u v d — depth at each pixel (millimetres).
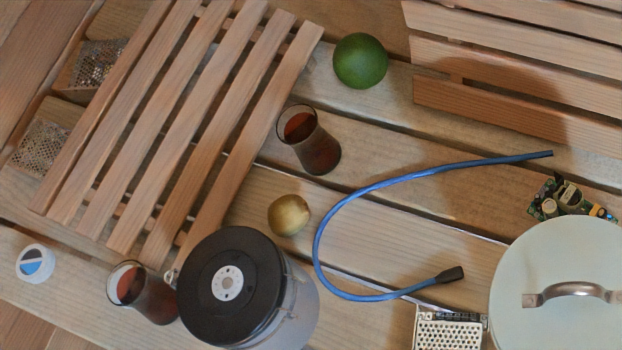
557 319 619
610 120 918
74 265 874
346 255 864
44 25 959
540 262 640
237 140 892
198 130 944
